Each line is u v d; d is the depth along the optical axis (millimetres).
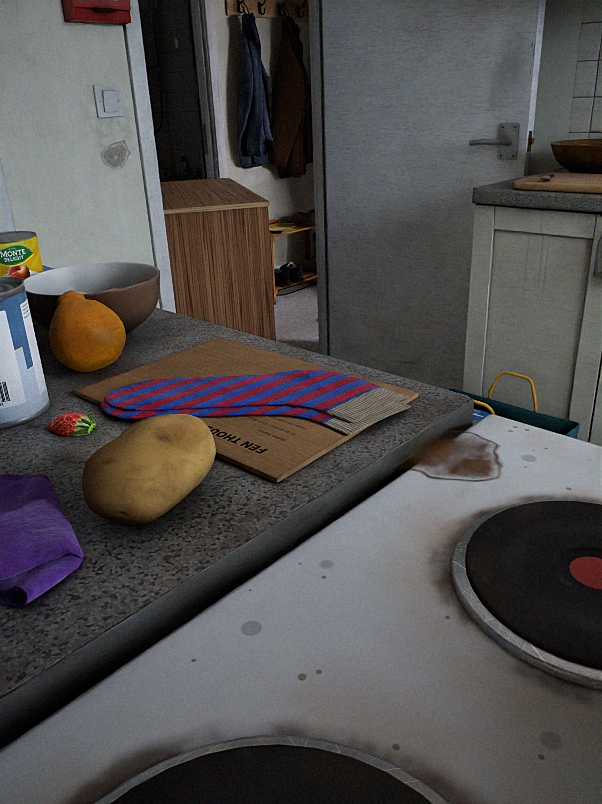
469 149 2214
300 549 415
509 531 410
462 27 2098
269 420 532
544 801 262
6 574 358
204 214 2632
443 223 2371
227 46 3702
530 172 2281
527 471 489
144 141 2025
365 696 311
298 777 267
